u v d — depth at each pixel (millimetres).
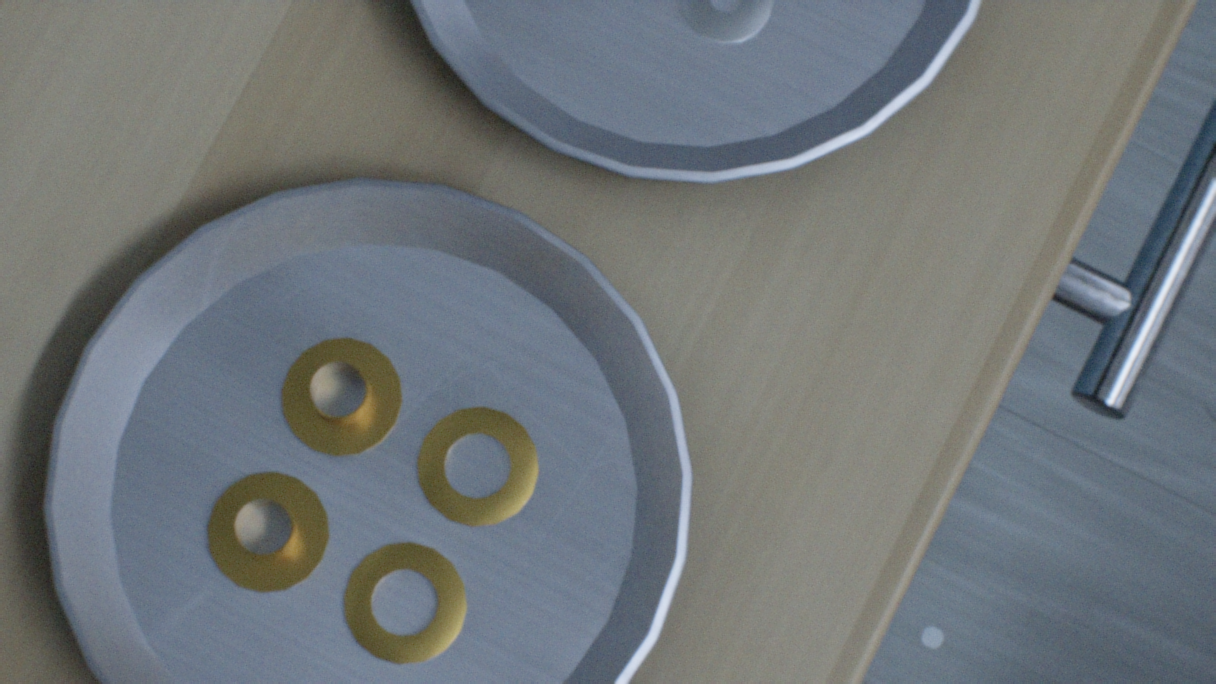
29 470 429
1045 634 1322
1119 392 526
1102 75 442
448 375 429
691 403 431
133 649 418
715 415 430
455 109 441
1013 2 444
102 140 440
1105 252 1361
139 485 425
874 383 431
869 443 429
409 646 419
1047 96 441
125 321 423
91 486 422
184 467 426
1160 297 530
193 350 430
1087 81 441
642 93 438
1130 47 443
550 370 429
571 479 425
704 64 439
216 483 425
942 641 1322
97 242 437
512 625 421
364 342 429
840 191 438
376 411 427
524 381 429
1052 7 444
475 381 429
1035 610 1325
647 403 422
